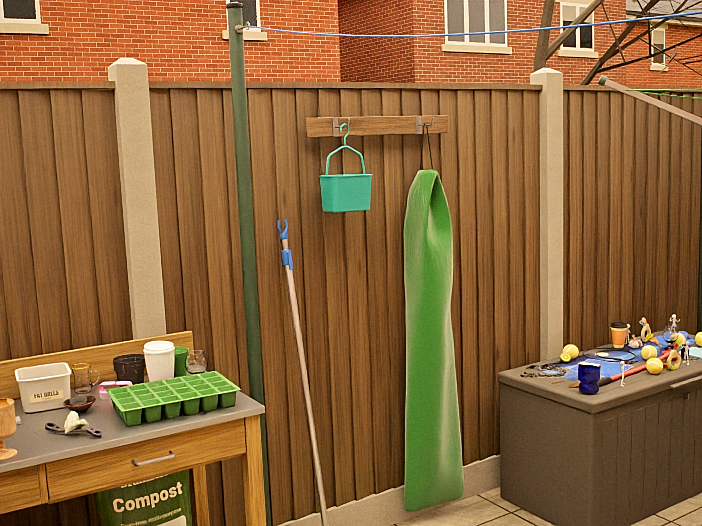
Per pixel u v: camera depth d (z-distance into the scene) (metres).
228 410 2.145
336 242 2.961
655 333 3.866
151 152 2.511
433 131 3.087
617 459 3.029
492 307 3.427
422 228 2.996
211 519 2.799
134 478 2.009
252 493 2.197
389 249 3.088
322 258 2.942
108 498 2.209
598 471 2.979
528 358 3.565
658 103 2.138
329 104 2.883
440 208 3.036
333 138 2.909
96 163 2.457
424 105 3.106
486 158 3.316
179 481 2.324
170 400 2.128
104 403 2.242
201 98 2.615
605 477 3.002
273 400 2.883
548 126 3.436
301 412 2.956
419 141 3.126
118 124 2.467
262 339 2.828
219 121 2.667
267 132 2.765
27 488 1.869
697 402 3.279
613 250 3.806
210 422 2.089
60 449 1.899
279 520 2.949
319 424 3.002
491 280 3.407
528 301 3.528
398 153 3.075
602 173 3.707
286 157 2.811
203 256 2.688
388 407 3.178
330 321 2.976
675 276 4.101
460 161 3.231
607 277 3.813
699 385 3.278
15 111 2.319
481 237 3.339
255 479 2.197
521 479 3.299
